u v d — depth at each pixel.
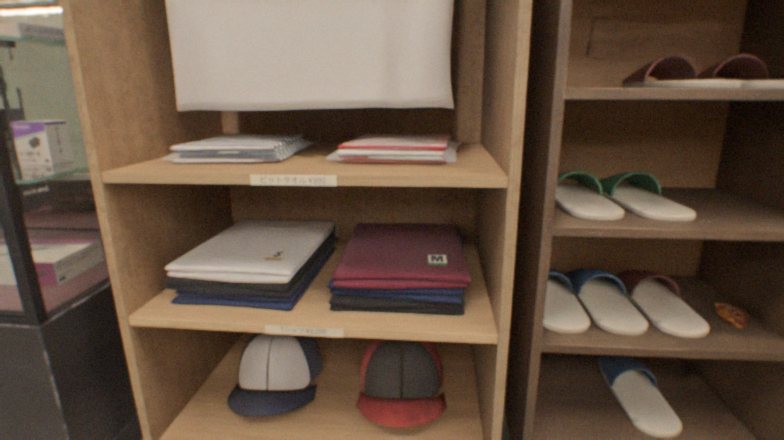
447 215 0.967
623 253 0.948
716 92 0.575
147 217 0.715
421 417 0.759
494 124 0.695
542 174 0.640
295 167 0.636
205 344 0.907
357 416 0.806
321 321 0.657
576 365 0.972
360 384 0.895
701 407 0.834
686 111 0.859
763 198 0.754
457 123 0.912
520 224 0.798
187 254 0.751
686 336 0.707
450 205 0.960
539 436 0.772
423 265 0.697
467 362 0.964
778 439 0.704
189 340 0.846
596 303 0.805
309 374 0.871
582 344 0.695
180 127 0.804
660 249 0.937
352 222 0.993
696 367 0.939
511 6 0.548
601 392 0.883
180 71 0.684
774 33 0.731
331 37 0.637
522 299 0.767
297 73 0.656
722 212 0.710
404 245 0.787
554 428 0.790
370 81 0.661
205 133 0.893
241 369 0.864
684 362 0.975
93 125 0.596
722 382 0.851
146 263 0.715
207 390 0.878
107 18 0.616
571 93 0.594
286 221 0.942
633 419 0.794
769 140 0.741
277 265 0.703
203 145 0.679
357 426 0.781
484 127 0.839
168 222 0.773
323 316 0.671
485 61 0.839
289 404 0.801
